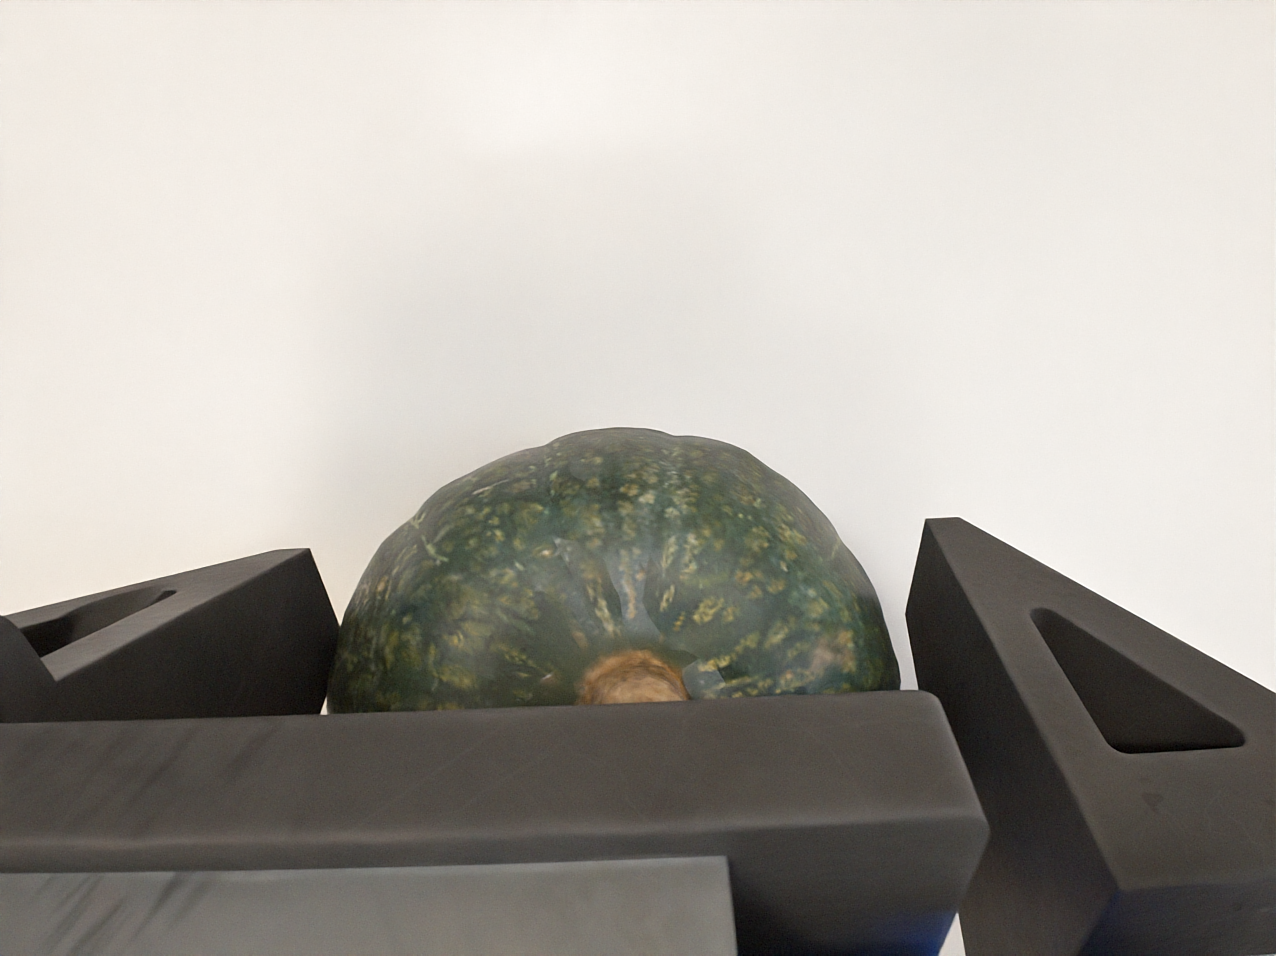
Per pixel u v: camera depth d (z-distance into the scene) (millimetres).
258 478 135
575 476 89
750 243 141
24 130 147
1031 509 132
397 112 146
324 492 134
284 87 147
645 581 84
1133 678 73
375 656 86
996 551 87
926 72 146
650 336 138
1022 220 141
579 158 144
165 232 143
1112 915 58
